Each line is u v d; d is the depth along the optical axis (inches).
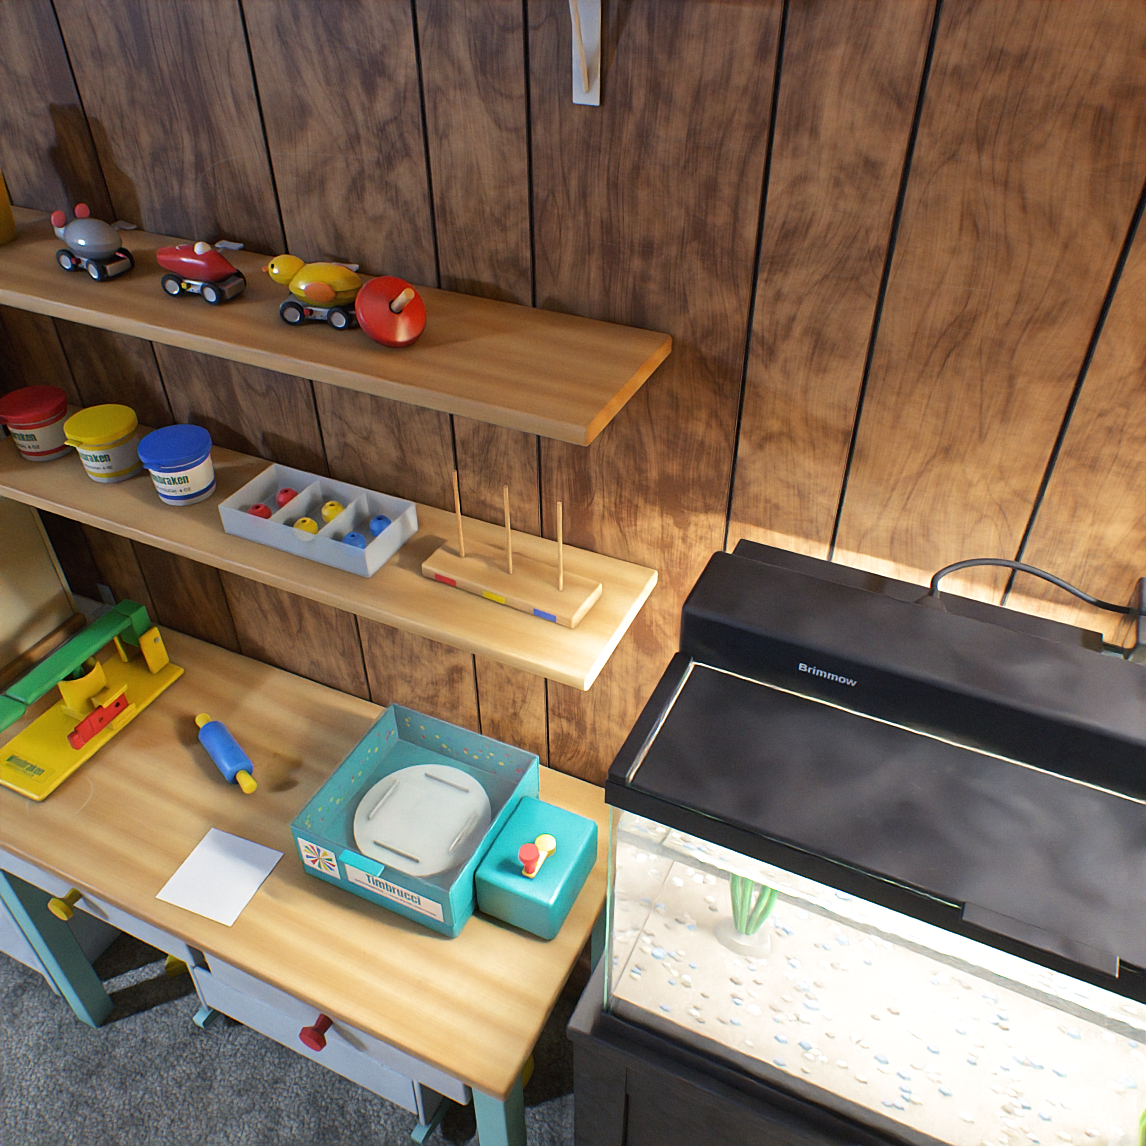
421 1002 39.44
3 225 38.46
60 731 50.16
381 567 38.57
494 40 29.49
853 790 24.10
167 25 34.12
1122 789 24.02
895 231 27.74
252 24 32.67
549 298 33.75
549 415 28.17
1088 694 24.18
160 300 34.53
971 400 29.47
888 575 34.22
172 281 34.35
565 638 35.34
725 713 26.11
